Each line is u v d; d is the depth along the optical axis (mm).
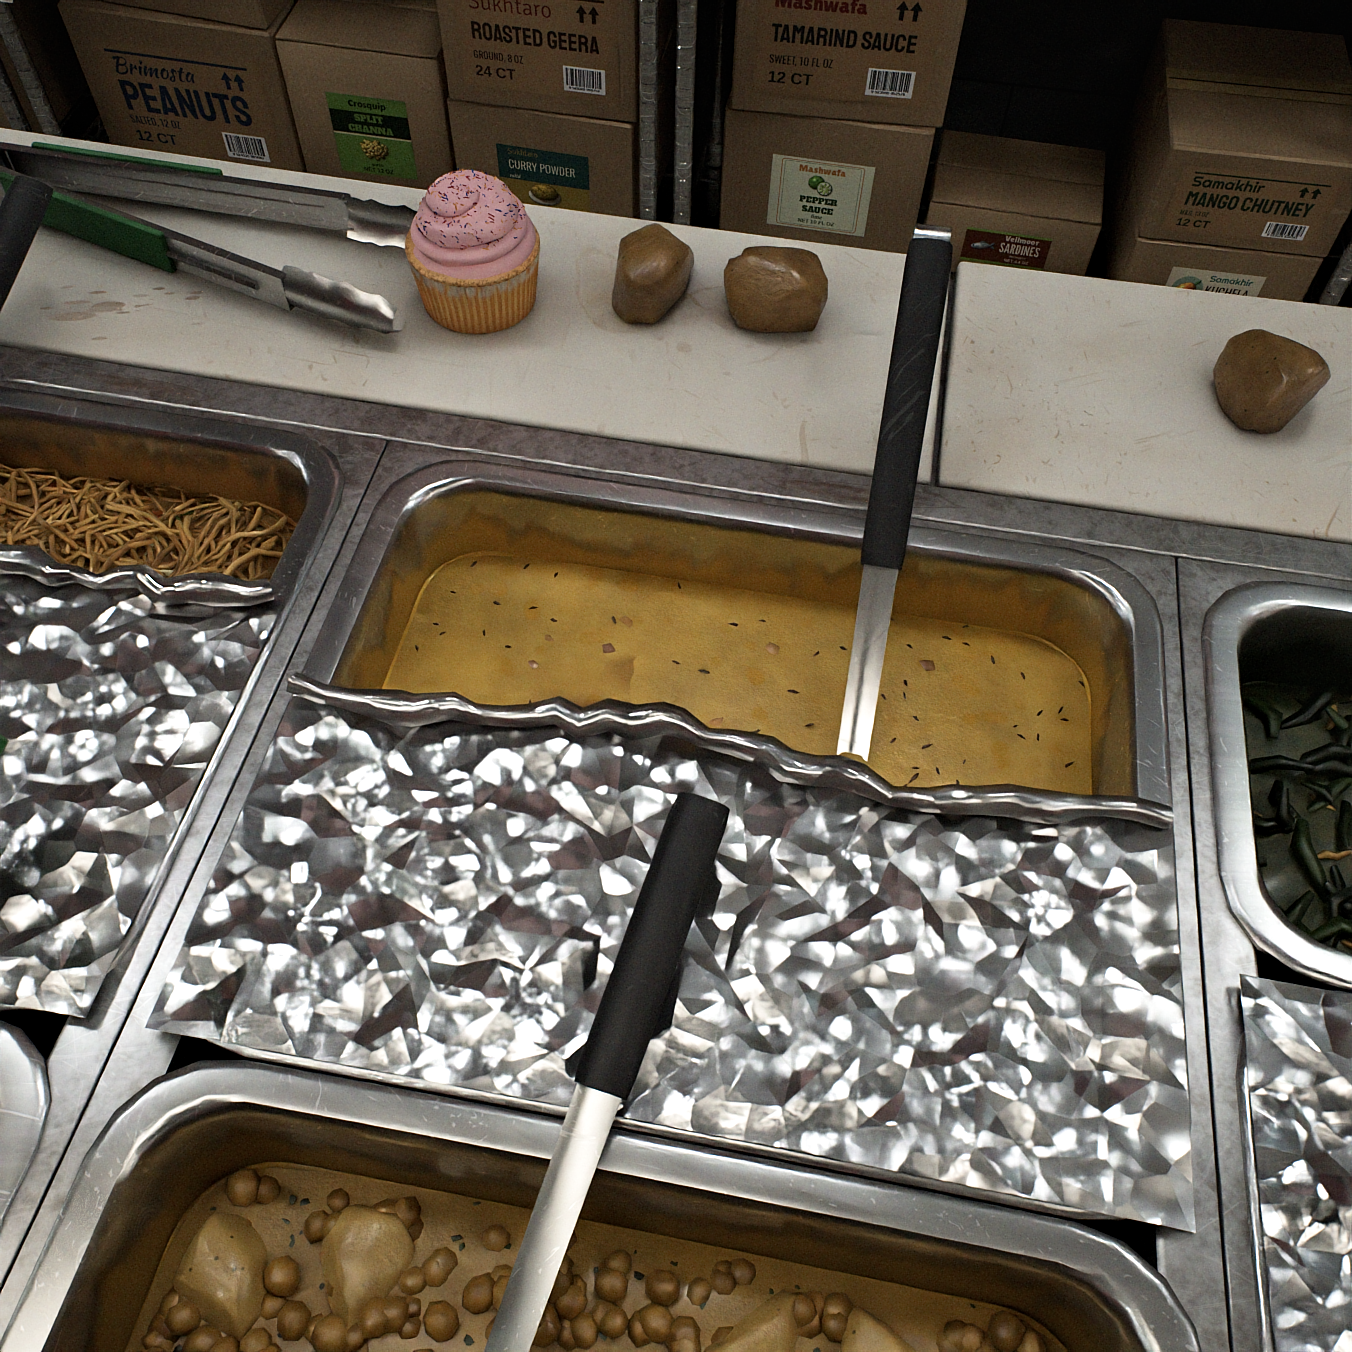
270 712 472
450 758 456
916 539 526
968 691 528
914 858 437
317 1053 394
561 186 1783
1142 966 418
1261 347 564
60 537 536
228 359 583
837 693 526
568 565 564
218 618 491
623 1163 379
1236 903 433
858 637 514
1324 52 1713
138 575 486
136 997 410
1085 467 556
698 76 1979
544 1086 389
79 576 489
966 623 550
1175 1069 397
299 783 449
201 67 1784
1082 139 1952
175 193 639
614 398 575
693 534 539
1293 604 510
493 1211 410
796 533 529
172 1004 402
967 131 1973
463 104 1715
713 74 1932
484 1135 383
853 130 1687
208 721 464
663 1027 399
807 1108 387
